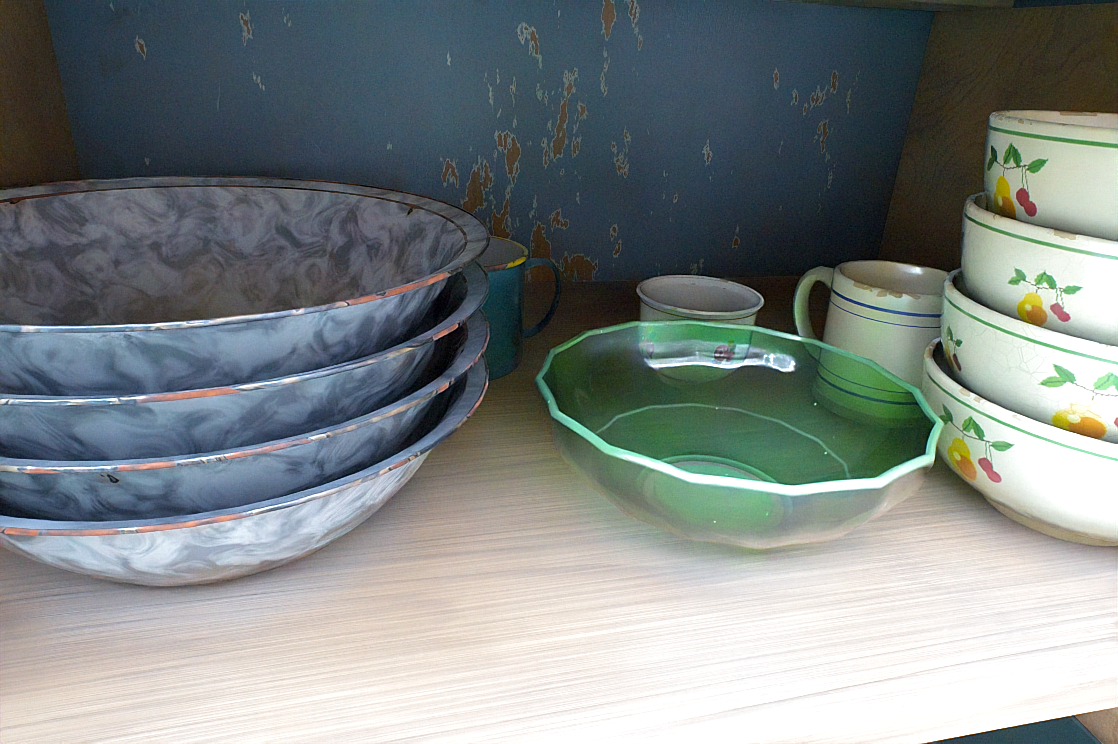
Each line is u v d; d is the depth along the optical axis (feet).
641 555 1.076
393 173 2.073
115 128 1.871
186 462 0.706
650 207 2.299
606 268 2.342
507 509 1.165
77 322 1.111
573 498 1.203
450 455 1.308
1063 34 1.881
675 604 0.985
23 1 1.634
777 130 2.303
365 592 0.976
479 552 1.064
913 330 1.398
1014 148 1.016
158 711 0.795
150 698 0.810
